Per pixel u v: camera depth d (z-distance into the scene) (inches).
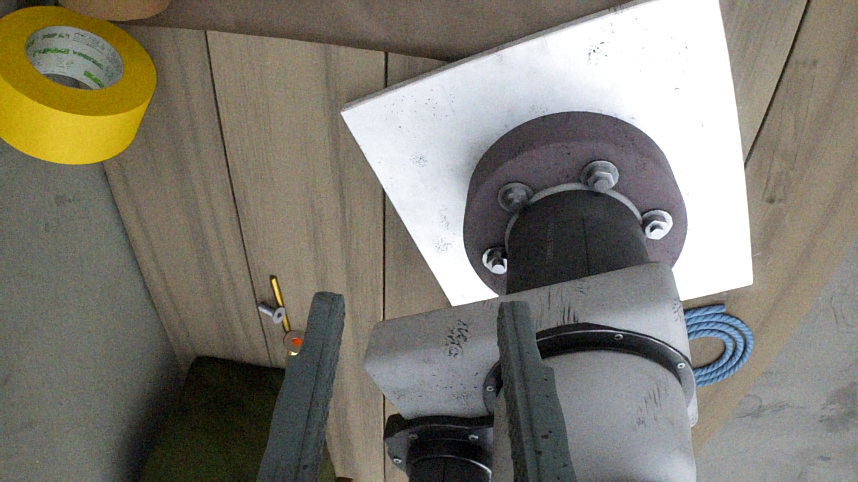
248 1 14.83
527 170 14.42
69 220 18.63
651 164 13.73
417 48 15.14
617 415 9.16
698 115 14.45
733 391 23.08
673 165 15.59
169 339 26.61
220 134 18.05
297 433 5.90
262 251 21.35
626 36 13.40
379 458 31.28
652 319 9.78
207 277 22.90
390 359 11.82
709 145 14.97
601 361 9.82
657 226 14.47
